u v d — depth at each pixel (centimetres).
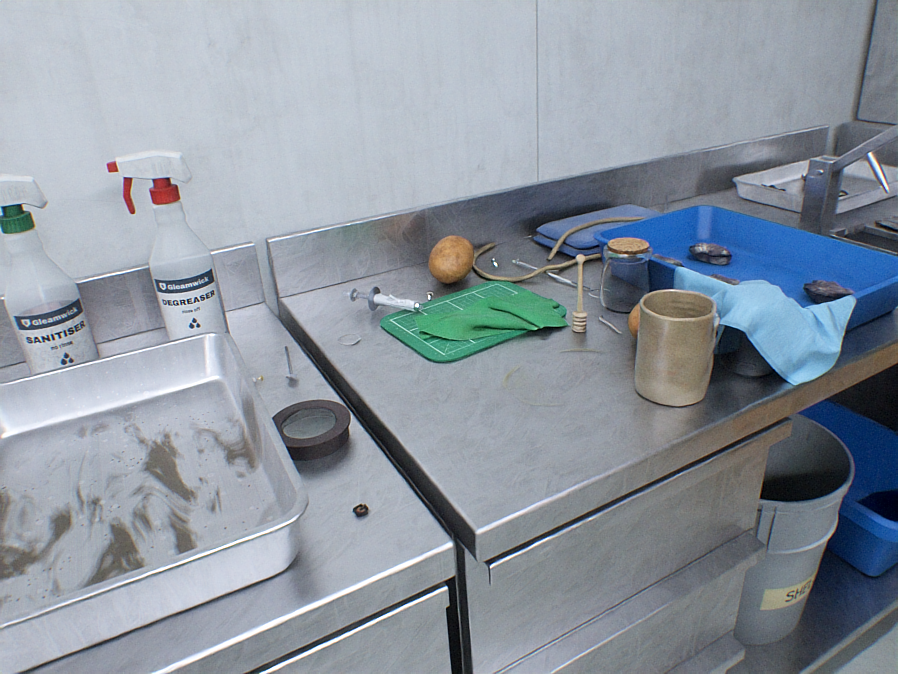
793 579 118.8
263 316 103.4
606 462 66.9
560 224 125.9
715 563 86.1
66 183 90.3
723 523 86.3
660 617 80.9
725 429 72.9
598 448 69.0
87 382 78.7
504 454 69.0
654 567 81.7
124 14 86.6
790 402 77.7
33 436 75.9
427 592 59.4
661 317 71.3
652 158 140.7
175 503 64.2
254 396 69.6
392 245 116.1
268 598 53.7
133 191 94.8
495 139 120.9
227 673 50.9
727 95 145.5
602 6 121.9
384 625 57.5
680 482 72.2
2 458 72.3
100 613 48.6
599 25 123.0
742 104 148.8
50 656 48.4
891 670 139.5
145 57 89.6
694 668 94.6
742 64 144.4
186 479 67.5
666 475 71.8
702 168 146.9
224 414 78.1
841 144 166.5
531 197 127.0
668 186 143.7
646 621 79.6
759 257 112.3
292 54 98.7
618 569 77.9
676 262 106.5
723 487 83.0
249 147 100.5
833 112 165.7
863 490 162.9
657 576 82.9
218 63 94.3
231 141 98.9
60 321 80.6
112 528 61.4
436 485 65.5
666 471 70.1
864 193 132.0
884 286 85.5
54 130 87.4
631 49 128.5
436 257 108.2
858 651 144.2
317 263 110.5
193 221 100.4
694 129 144.3
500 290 106.4
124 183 83.0
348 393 85.5
